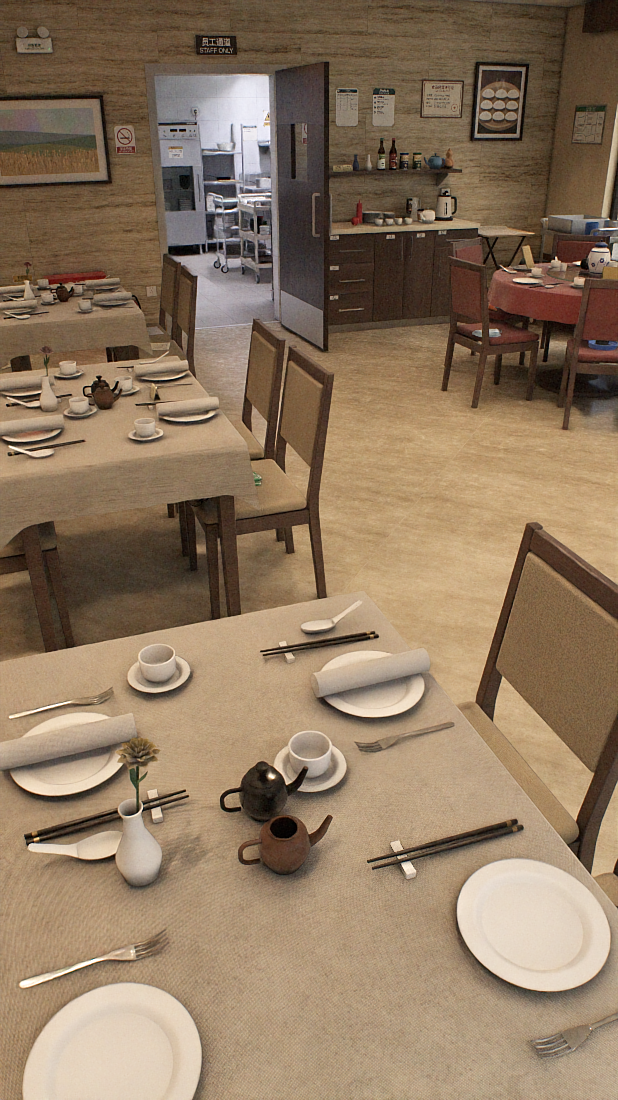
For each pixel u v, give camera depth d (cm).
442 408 524.0
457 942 101.3
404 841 116.0
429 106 695.9
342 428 490.9
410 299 719.0
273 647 159.4
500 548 352.2
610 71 662.2
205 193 1177.5
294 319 701.5
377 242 683.8
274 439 335.0
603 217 708.0
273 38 629.3
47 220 635.8
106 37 590.5
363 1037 90.5
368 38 653.0
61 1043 88.6
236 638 162.3
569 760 234.9
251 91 1133.3
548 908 104.7
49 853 110.0
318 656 156.6
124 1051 88.4
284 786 118.1
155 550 352.8
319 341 656.1
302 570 336.2
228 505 273.9
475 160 733.2
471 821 119.2
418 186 726.6
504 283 520.4
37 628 298.8
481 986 95.9
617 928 102.6
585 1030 89.9
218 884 109.5
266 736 136.3
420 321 739.2
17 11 563.8
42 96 592.3
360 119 681.7
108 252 663.0
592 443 466.3
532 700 169.8
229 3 607.3
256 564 341.0
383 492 406.0
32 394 304.8
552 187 763.8
